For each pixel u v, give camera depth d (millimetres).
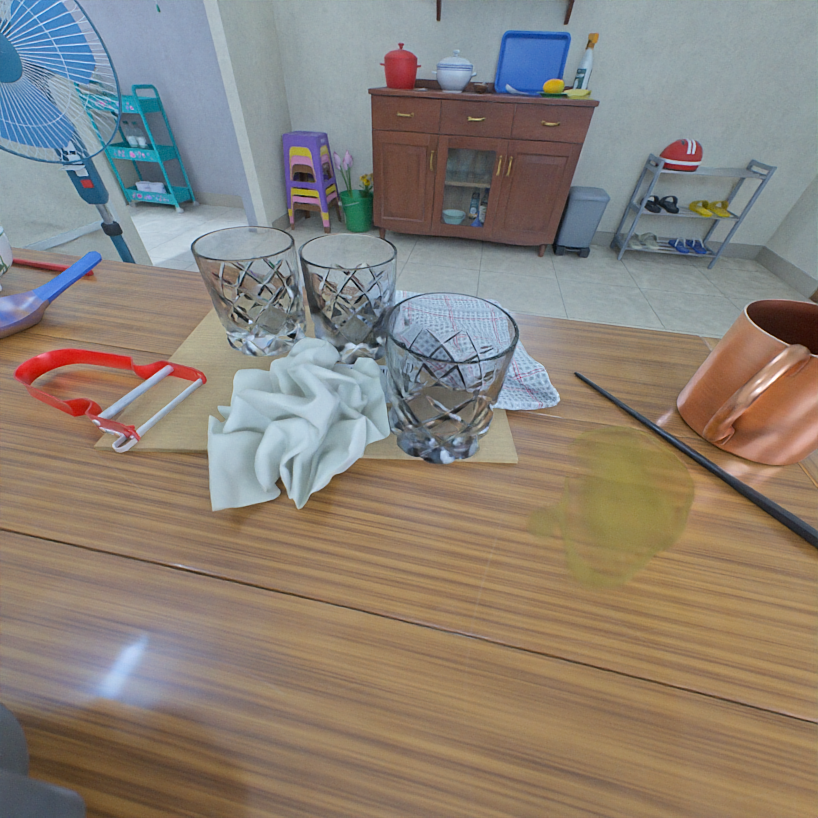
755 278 2405
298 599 184
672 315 1989
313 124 2626
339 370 280
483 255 2551
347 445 228
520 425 282
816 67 2013
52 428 262
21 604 179
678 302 2109
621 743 150
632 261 2562
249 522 214
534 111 2013
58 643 168
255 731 148
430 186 2357
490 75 2271
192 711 152
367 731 149
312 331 363
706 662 172
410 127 2169
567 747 148
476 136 2152
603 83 2200
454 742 148
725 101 2157
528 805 136
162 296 413
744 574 203
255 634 173
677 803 139
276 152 2526
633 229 2420
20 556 196
